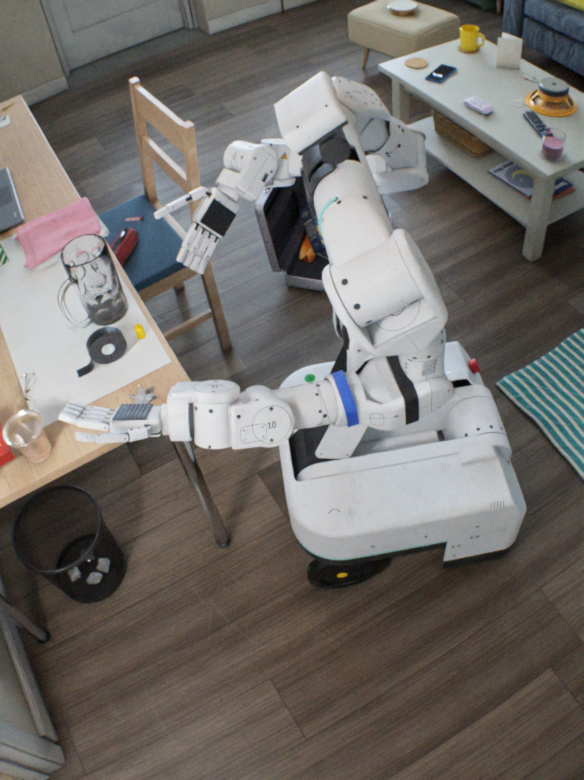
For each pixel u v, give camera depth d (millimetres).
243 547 1963
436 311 970
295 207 2650
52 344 1513
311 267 2631
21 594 1940
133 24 4056
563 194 2536
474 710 1602
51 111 3749
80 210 1776
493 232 2650
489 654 1685
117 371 1439
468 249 2605
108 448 1343
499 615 1745
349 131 1104
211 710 1683
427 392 1133
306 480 1642
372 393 1170
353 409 1153
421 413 1188
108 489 2136
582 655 1642
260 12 4163
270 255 2475
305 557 1922
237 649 1779
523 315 2370
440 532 1607
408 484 1601
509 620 1733
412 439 1822
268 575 1902
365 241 958
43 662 1803
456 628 1741
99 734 1667
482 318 2383
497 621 1736
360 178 1008
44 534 1893
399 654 1719
